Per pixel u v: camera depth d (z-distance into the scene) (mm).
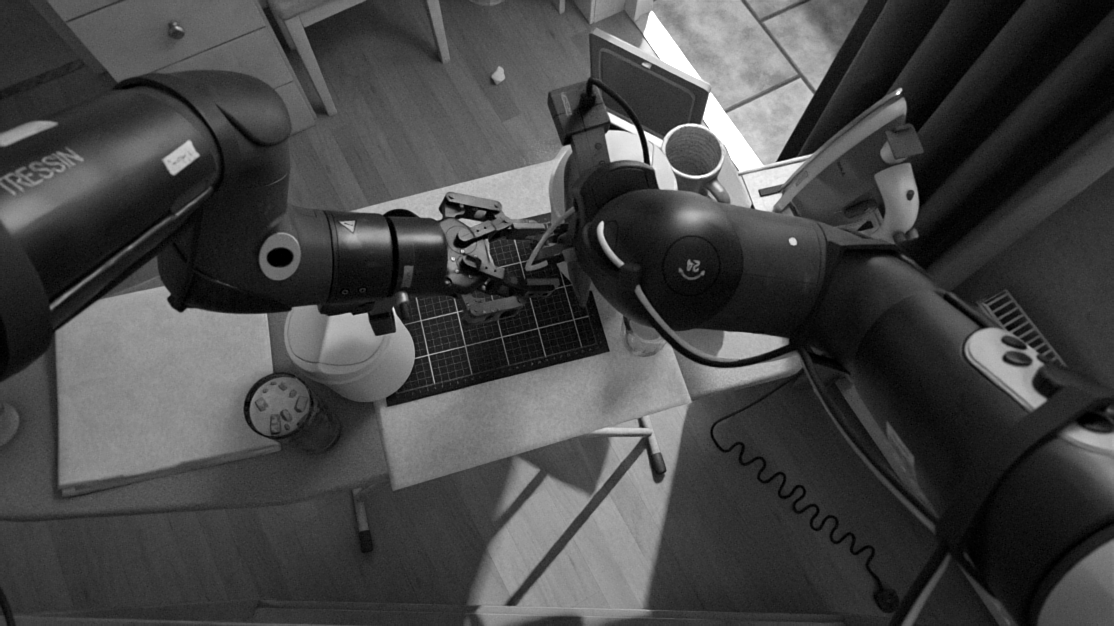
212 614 1371
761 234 473
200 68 1756
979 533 321
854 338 460
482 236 717
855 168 899
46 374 960
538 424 950
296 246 575
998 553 309
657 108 1514
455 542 1764
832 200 953
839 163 899
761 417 1876
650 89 1461
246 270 575
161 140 415
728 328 497
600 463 1831
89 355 944
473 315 679
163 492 914
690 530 1783
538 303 1001
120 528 1759
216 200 529
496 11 2275
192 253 520
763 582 1747
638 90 1490
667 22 2273
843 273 478
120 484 914
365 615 1569
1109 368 1116
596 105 611
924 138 1014
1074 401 315
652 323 462
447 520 1780
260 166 519
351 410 952
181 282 569
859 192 914
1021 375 347
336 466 928
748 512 1799
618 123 1660
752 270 467
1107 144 799
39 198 344
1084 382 331
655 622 1575
